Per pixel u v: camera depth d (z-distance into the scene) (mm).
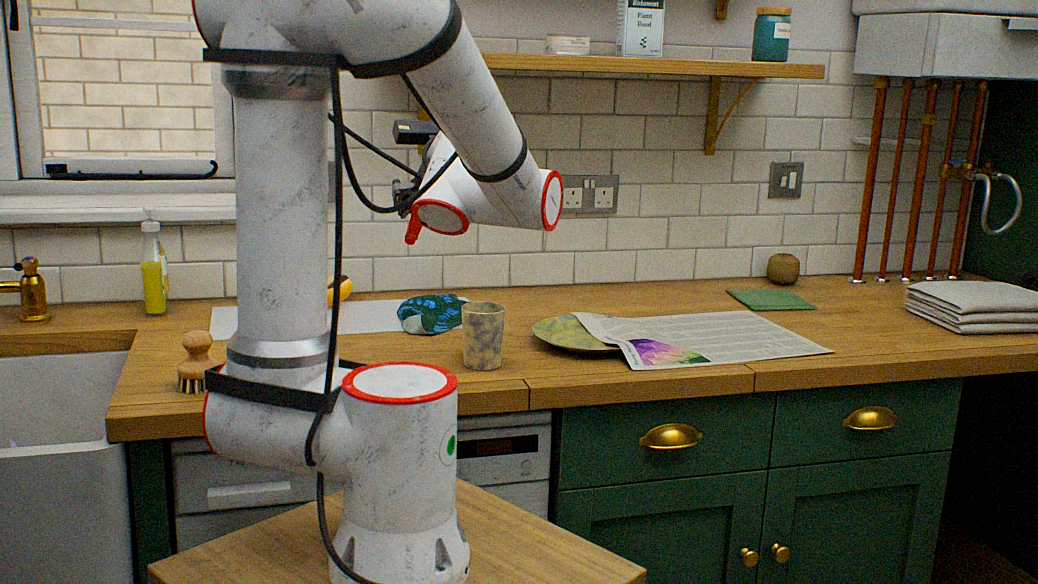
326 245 949
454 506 956
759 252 2218
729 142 2122
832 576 1769
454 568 939
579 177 2030
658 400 1549
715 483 1625
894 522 1778
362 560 914
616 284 2121
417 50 852
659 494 1598
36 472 1261
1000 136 2261
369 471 896
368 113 1879
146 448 1329
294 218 904
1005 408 2278
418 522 911
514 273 2055
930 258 2273
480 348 1509
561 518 1554
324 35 836
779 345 1709
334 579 940
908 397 1698
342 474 919
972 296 1841
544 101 1975
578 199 2041
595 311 1894
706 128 2099
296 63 846
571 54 1794
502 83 1940
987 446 2339
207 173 1992
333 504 1110
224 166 2014
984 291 1891
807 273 2271
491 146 1021
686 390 1536
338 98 844
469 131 986
